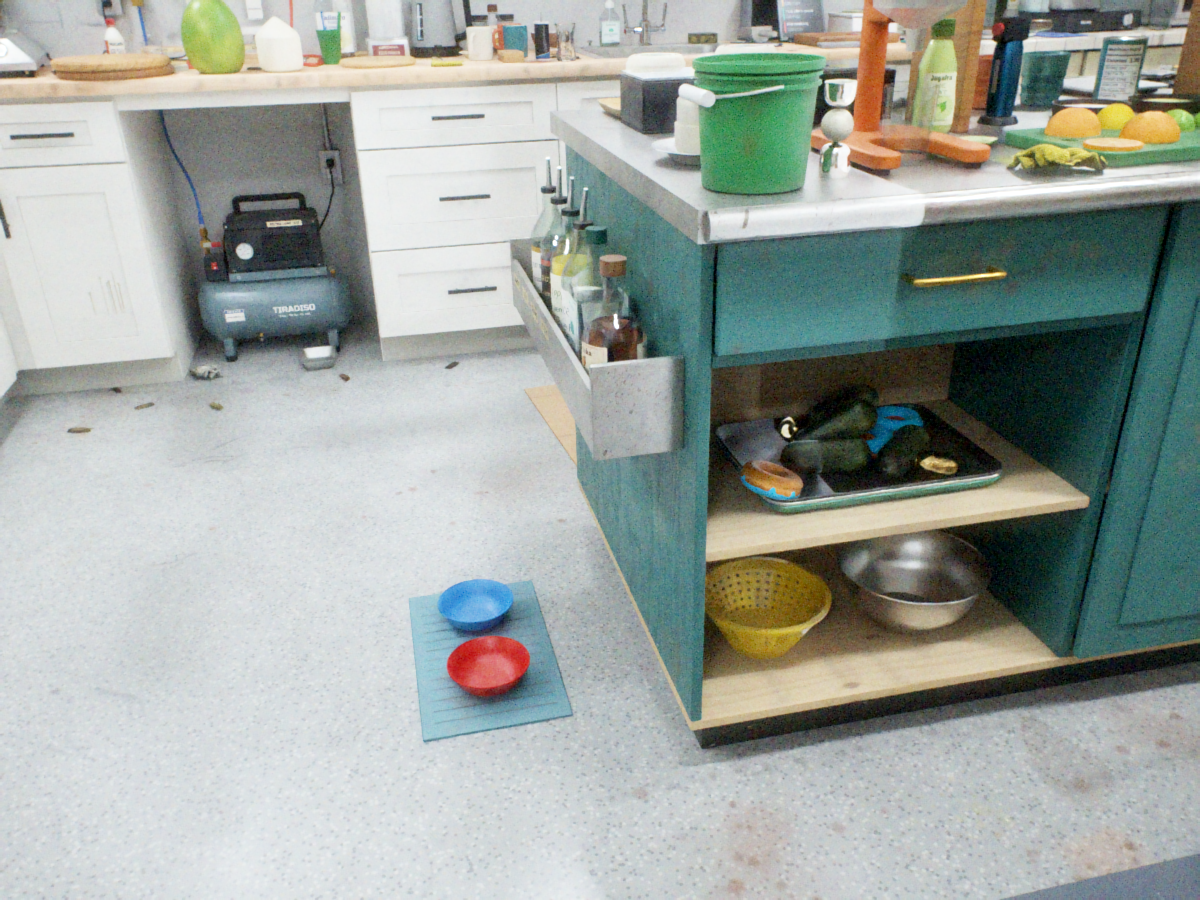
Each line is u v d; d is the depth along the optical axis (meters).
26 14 3.180
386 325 3.220
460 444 2.759
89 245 2.931
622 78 1.773
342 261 3.713
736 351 1.276
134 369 3.193
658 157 1.482
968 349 1.821
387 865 1.464
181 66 2.977
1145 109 1.740
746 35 3.429
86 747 1.706
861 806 1.545
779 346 1.287
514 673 1.828
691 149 1.411
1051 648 1.689
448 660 1.806
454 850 1.486
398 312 3.211
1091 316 1.377
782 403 1.835
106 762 1.672
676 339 1.378
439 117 2.964
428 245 3.143
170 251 3.283
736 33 3.690
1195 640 1.729
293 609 2.058
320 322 3.400
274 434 2.847
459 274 3.211
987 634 1.737
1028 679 1.766
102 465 2.690
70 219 2.891
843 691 1.608
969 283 1.311
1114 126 1.474
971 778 1.594
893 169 1.351
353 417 2.944
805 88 1.172
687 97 1.224
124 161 2.854
